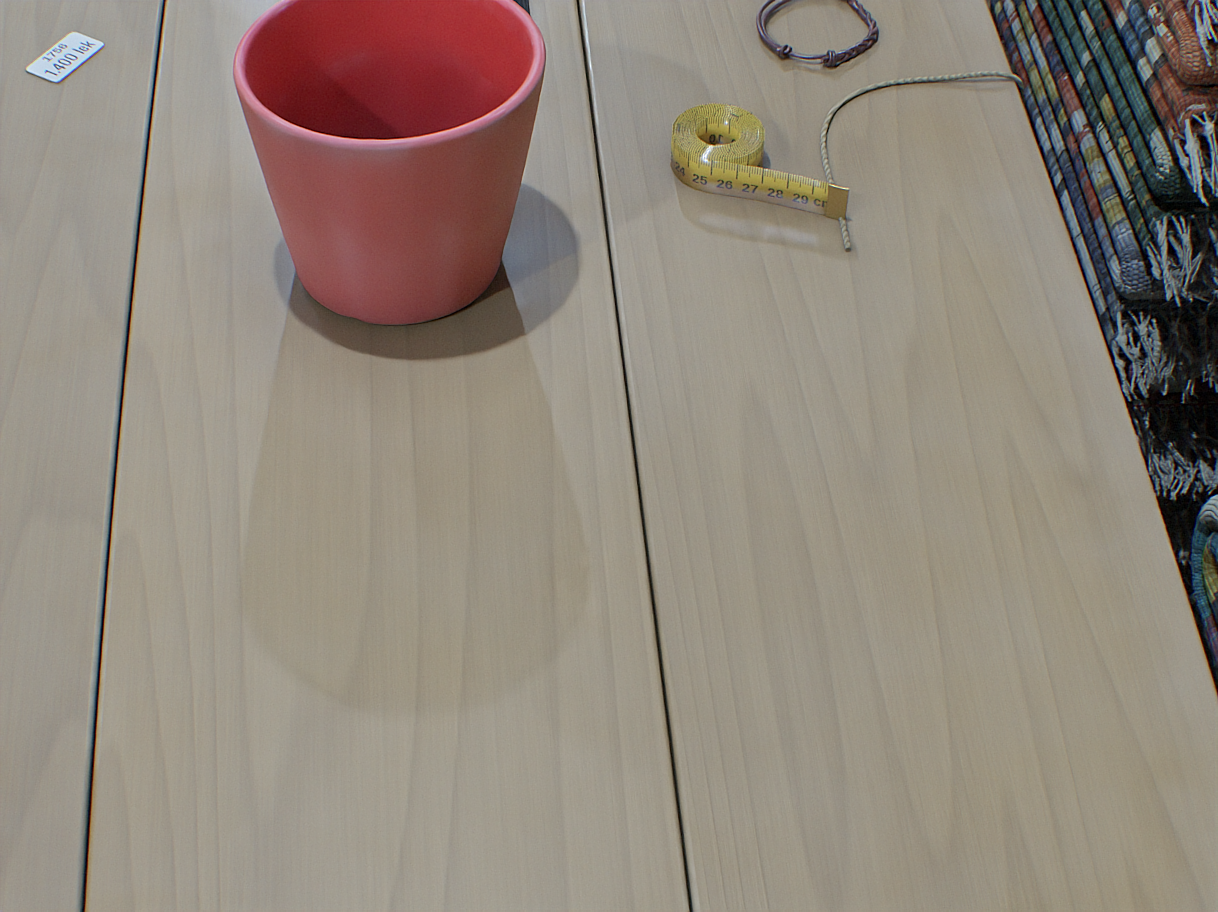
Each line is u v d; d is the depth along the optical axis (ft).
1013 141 3.039
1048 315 2.800
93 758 2.327
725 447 2.633
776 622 2.455
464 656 2.415
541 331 2.761
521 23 2.674
